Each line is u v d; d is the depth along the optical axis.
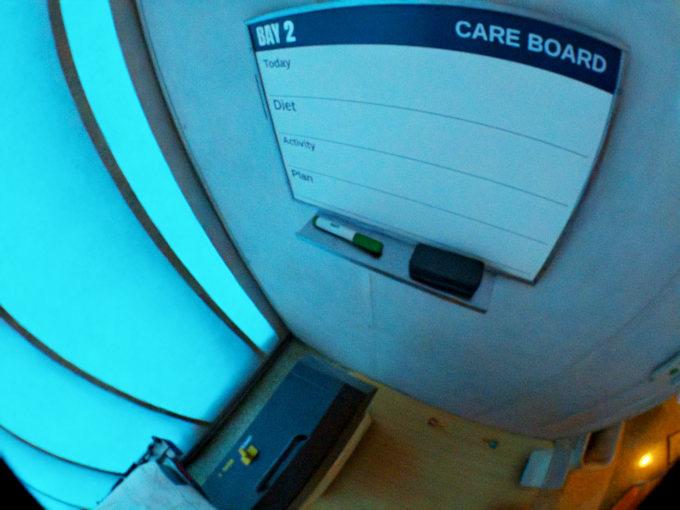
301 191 0.529
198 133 0.647
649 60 0.099
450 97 0.263
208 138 0.632
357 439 0.505
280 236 0.747
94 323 0.569
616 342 0.292
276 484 0.228
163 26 0.440
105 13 0.371
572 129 0.198
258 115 0.472
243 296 1.188
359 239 0.447
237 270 1.108
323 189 0.487
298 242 0.706
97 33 0.381
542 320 0.392
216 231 0.961
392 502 0.429
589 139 0.190
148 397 0.772
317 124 0.395
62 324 0.460
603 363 0.339
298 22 0.293
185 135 0.700
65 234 0.467
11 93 0.224
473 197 0.326
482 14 0.185
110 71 0.464
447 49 0.229
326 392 0.337
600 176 0.209
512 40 0.185
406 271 0.409
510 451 0.462
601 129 0.175
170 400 0.881
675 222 0.146
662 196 0.153
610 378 0.344
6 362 0.224
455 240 0.389
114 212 0.600
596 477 0.452
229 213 0.864
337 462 0.389
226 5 0.333
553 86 0.187
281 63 0.352
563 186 0.239
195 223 0.874
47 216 0.409
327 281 0.765
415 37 0.238
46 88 0.318
